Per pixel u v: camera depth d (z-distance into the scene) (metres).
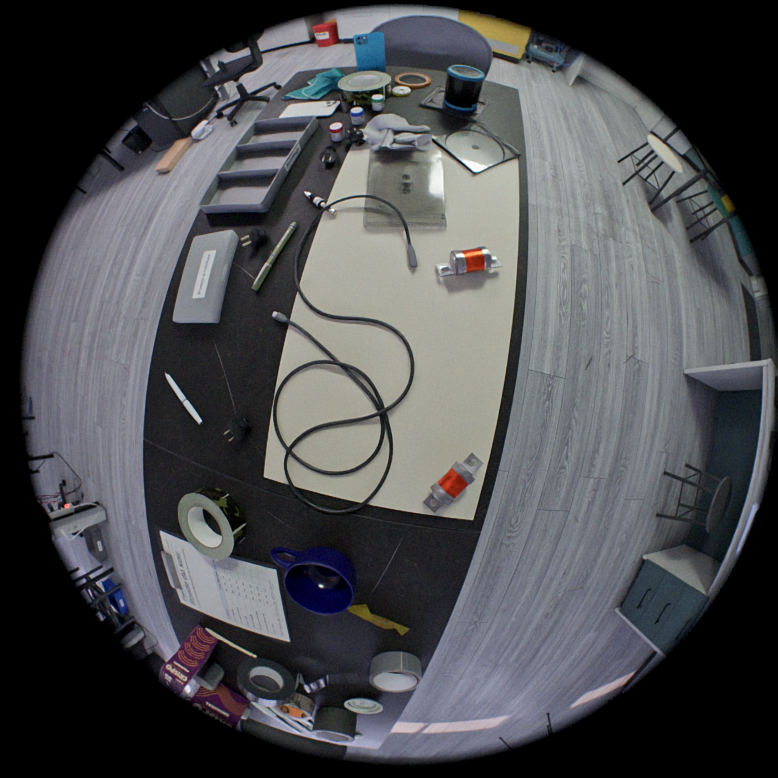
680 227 1.216
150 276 1.201
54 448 1.165
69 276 1.214
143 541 1.152
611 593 1.140
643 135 1.253
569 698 1.093
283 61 1.274
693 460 1.164
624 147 1.237
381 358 0.437
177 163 1.231
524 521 1.162
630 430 1.173
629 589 1.124
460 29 0.415
